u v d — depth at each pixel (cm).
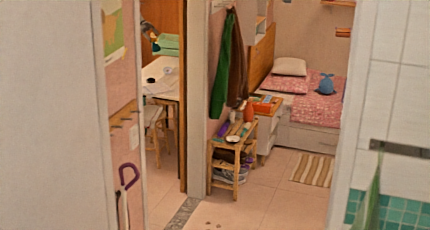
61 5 153.5
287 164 439.8
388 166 154.9
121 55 231.0
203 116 357.8
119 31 225.4
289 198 391.5
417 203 156.4
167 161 440.9
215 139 378.0
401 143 150.2
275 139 452.8
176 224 358.8
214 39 353.6
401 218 160.5
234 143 372.9
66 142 169.3
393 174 155.4
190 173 381.0
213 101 362.1
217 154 384.2
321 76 506.0
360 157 157.1
